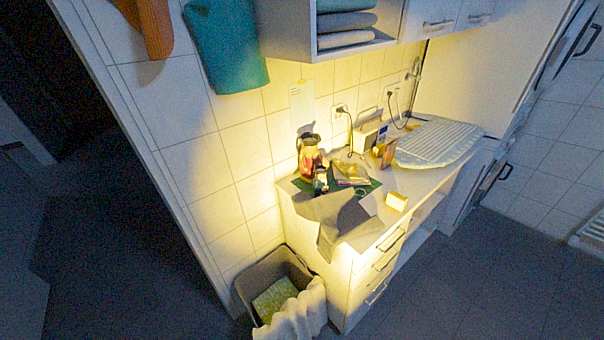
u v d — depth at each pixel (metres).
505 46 1.114
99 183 2.736
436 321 1.332
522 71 1.103
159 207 2.309
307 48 0.559
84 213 2.305
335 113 1.148
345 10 0.609
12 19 3.502
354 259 0.802
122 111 0.607
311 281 1.162
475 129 1.288
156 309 1.483
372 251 0.858
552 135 1.531
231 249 1.101
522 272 1.542
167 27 0.537
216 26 0.628
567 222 1.653
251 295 1.326
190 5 0.575
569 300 1.388
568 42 1.015
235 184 0.946
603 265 1.555
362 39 0.677
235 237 1.083
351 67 1.091
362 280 0.945
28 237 1.983
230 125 0.818
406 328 1.311
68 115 4.319
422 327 1.311
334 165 1.156
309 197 0.972
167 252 1.847
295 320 1.018
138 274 1.700
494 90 1.212
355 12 0.642
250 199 1.038
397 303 1.423
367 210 0.900
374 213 0.885
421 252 1.708
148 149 0.685
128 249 1.897
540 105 1.518
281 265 1.403
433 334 1.281
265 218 1.164
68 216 2.282
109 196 2.512
